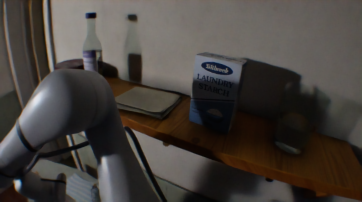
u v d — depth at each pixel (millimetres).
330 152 318
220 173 586
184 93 525
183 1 419
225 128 361
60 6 626
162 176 731
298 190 477
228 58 332
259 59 398
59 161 1882
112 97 266
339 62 313
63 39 691
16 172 261
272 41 369
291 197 498
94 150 266
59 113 185
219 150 319
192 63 478
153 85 563
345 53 299
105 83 255
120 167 248
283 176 276
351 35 277
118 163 250
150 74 552
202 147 327
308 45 335
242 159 301
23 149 214
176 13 440
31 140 202
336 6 271
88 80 214
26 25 1177
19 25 1113
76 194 708
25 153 221
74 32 640
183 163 643
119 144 262
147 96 478
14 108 1379
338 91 335
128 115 400
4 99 1255
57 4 630
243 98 453
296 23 329
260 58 396
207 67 334
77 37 642
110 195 228
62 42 703
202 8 407
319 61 335
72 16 613
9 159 225
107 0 513
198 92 364
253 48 395
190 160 621
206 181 630
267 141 351
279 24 347
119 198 225
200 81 352
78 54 677
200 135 356
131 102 433
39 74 1417
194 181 658
